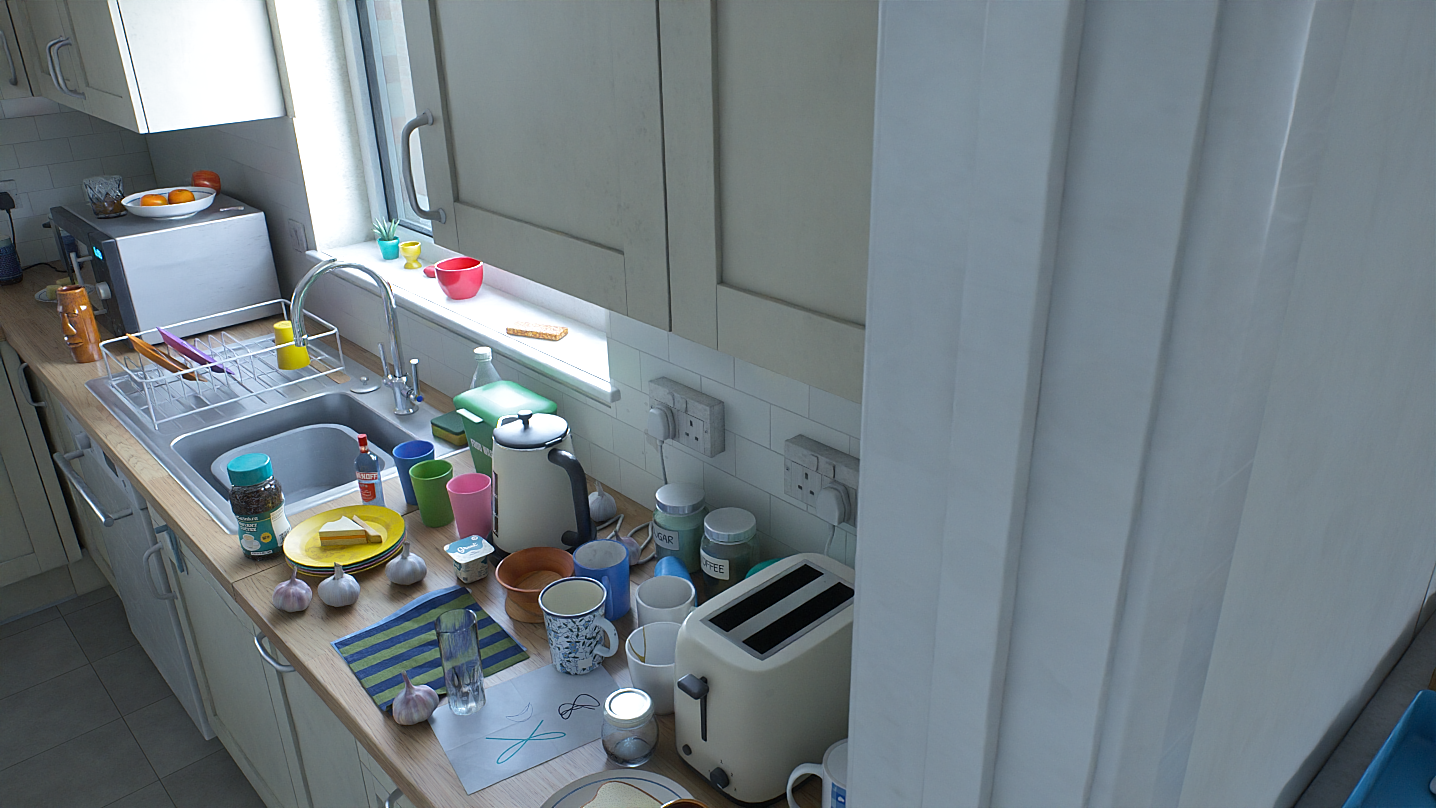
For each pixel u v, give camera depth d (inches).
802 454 56.03
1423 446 28.19
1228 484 15.21
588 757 49.90
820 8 32.24
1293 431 19.12
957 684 17.50
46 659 114.54
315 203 100.54
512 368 79.81
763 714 44.43
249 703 80.60
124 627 119.66
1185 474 14.39
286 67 95.18
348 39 96.86
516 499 62.80
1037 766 17.35
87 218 103.56
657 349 65.13
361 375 94.21
